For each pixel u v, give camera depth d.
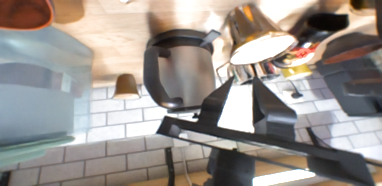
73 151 0.451
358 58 0.472
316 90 0.609
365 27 0.310
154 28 0.226
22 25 0.131
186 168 0.458
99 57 0.300
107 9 0.178
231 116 0.535
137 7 0.180
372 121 0.572
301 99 0.570
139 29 0.224
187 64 0.225
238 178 0.083
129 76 0.416
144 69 0.167
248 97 0.572
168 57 0.234
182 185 0.376
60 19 0.185
